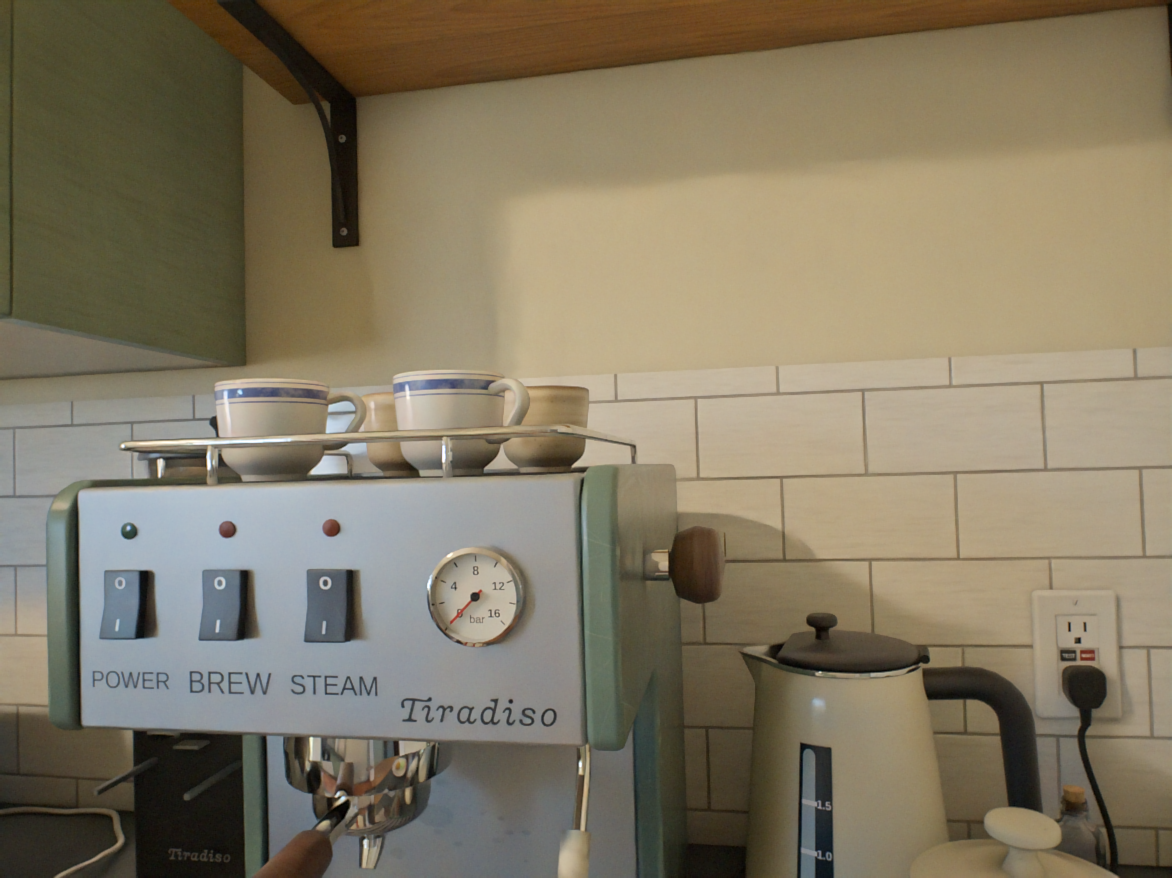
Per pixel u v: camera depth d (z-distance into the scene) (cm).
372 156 84.3
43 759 88.7
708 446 76.4
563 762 49.2
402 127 83.8
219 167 82.5
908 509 73.0
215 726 36.5
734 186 77.4
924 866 45.8
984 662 71.5
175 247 75.4
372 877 51.3
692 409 76.7
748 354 76.8
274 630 36.1
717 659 75.7
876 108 75.2
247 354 86.4
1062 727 70.2
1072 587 70.4
